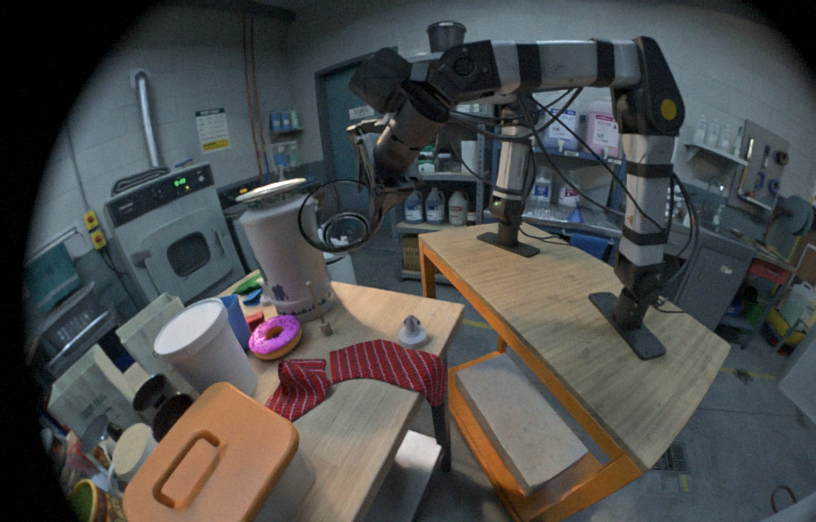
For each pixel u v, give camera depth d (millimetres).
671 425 257
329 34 1429
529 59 190
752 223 1235
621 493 806
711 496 654
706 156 1187
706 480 726
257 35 1181
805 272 3866
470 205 1757
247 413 198
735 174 1118
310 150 2244
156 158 903
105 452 111
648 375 333
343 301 519
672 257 1496
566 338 414
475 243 759
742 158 1019
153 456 130
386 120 342
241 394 216
